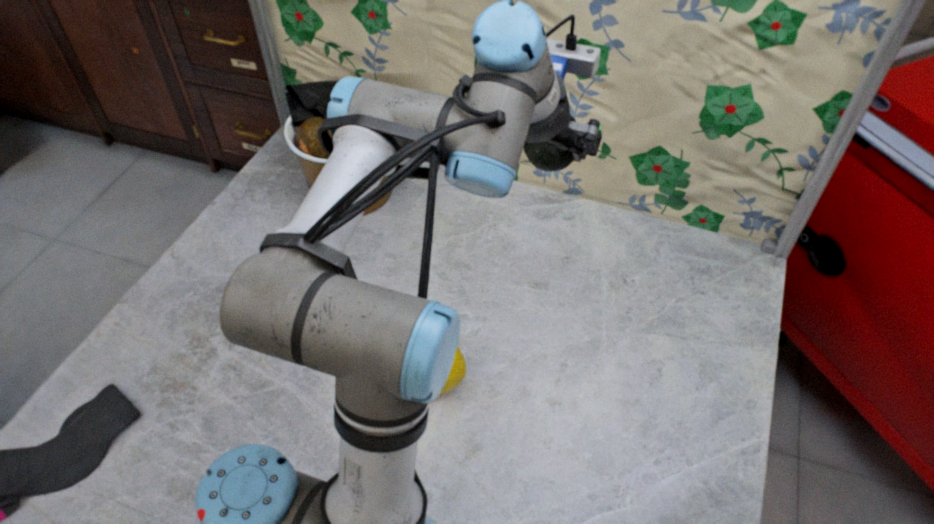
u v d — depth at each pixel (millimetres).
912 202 1331
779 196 1026
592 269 1067
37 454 856
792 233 1048
